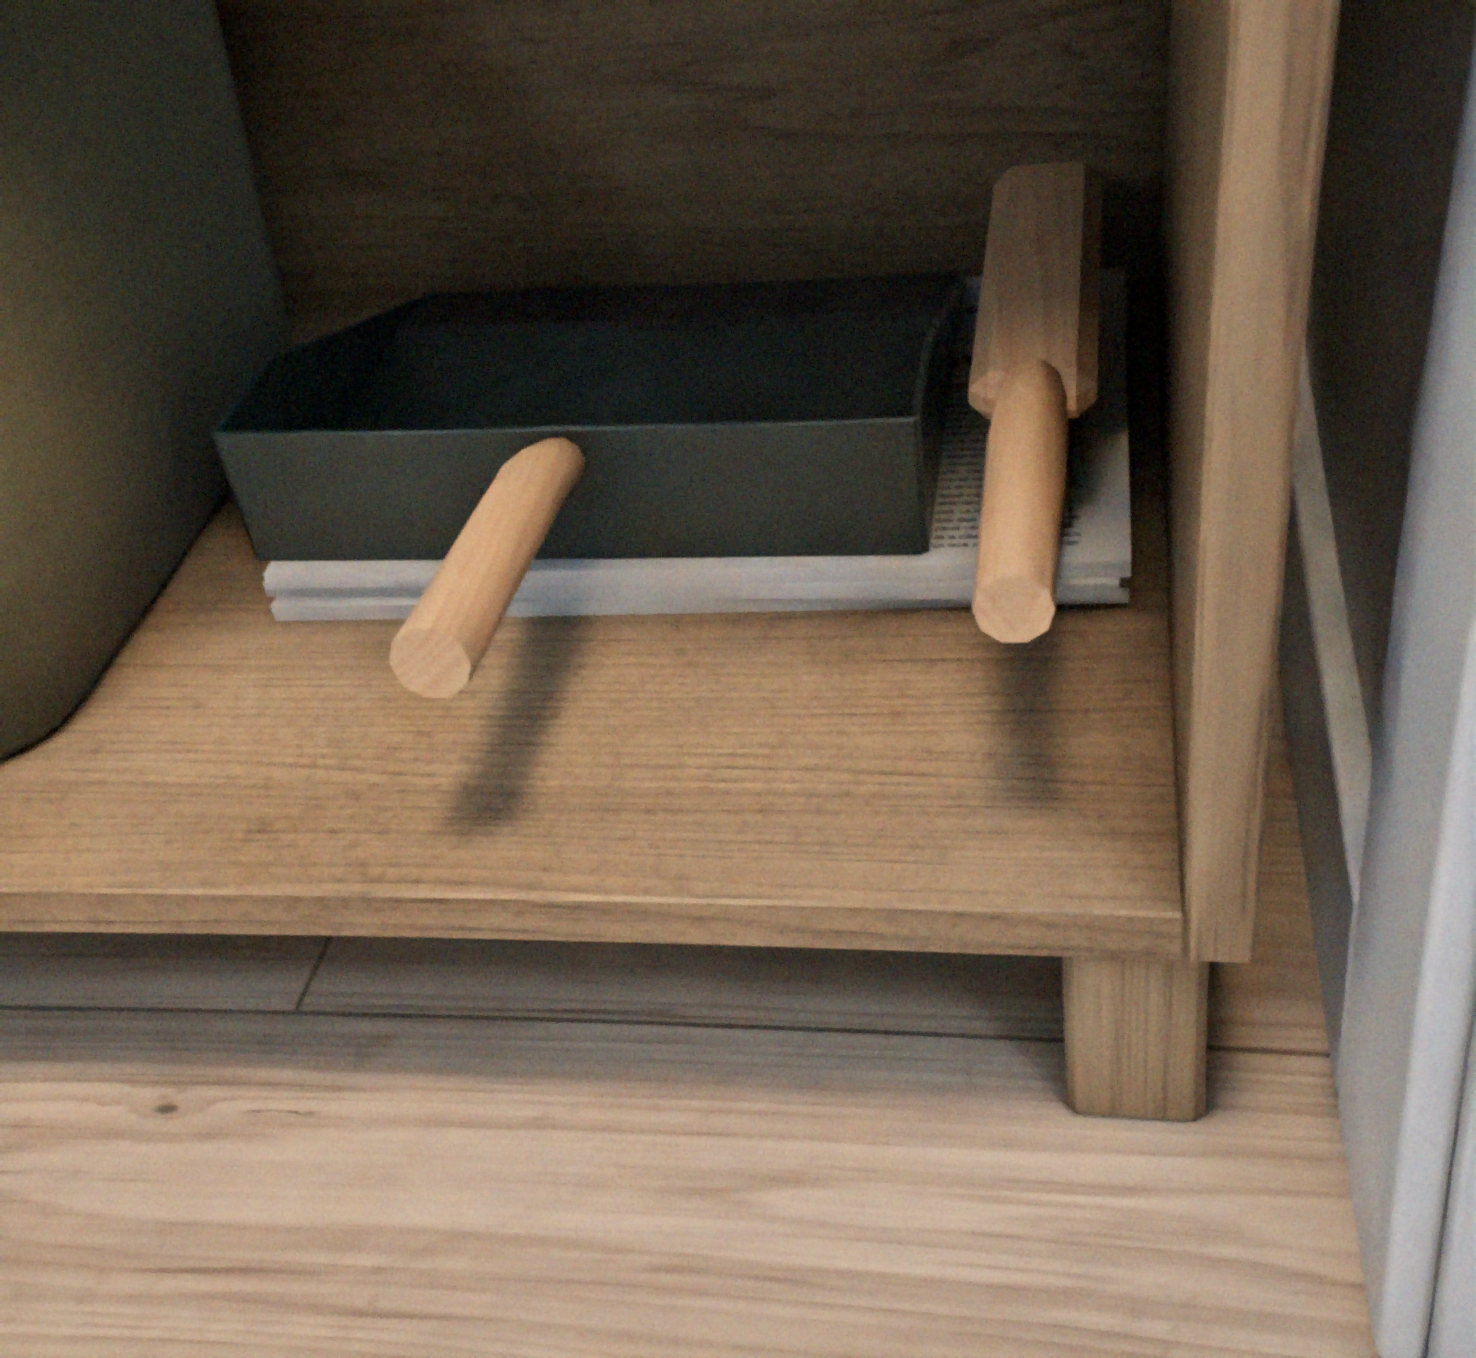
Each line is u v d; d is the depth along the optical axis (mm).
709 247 786
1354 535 605
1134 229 753
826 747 549
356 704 594
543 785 550
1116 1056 545
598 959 642
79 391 599
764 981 624
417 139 777
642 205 779
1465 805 378
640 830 529
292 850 541
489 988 637
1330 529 656
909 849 509
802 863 510
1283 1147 549
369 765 568
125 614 633
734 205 773
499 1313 536
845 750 547
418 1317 538
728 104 747
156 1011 649
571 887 513
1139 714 544
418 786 557
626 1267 542
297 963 659
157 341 648
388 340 747
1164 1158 551
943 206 759
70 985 665
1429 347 403
